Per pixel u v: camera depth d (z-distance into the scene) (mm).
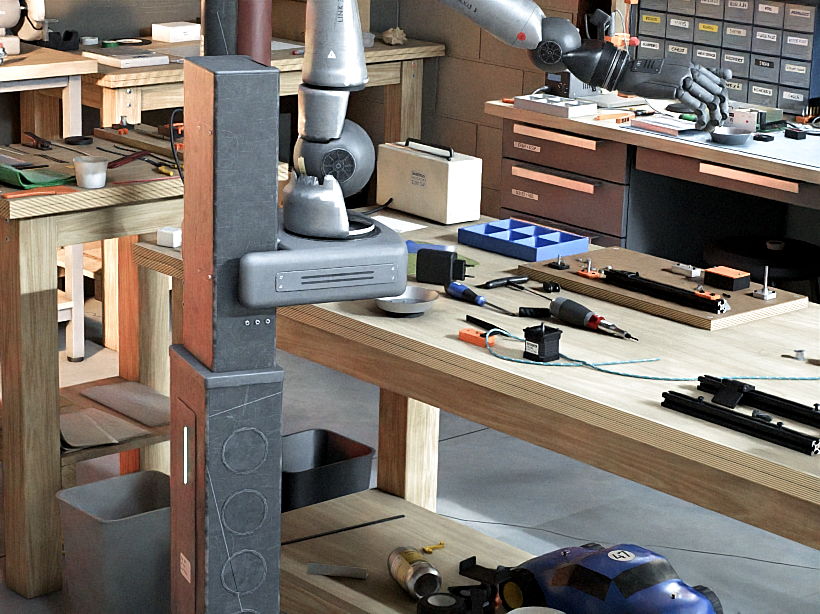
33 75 5538
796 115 5326
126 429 4386
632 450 2836
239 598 2842
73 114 5700
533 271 3446
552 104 5215
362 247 2763
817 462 2571
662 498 4935
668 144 4924
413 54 6468
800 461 2573
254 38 3799
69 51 6151
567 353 3019
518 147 5394
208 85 2671
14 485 4191
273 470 2812
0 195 3977
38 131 6175
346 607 3534
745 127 5065
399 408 4001
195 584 2854
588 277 3396
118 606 3912
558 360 2982
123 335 4732
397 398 4001
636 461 2833
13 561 4246
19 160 4308
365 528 3871
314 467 4420
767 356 3035
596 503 4888
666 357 3014
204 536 2800
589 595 3367
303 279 2727
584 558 3410
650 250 5246
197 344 2807
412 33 6700
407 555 3574
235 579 2831
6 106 6248
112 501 4073
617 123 5124
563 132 5236
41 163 4301
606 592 3346
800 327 3201
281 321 3415
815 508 2602
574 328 3155
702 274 3447
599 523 4758
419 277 3399
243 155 2689
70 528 3950
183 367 2818
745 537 4698
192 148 2756
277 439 2802
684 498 2774
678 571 4485
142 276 4652
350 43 2739
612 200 5164
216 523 2797
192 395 2797
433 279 3390
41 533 4212
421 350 3057
